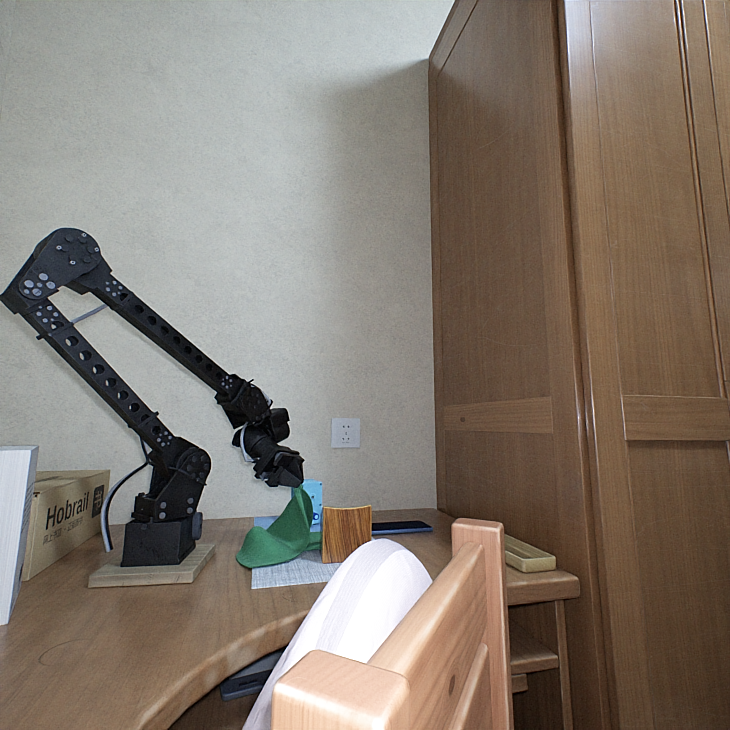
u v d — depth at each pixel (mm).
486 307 991
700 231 810
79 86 1124
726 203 835
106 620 510
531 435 811
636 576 654
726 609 699
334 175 1282
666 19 874
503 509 891
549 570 687
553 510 744
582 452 688
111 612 531
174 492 680
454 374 1137
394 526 936
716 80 876
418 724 217
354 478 1164
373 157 1326
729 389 762
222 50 1245
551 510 749
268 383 1140
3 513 512
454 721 298
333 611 287
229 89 1233
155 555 653
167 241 1125
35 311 568
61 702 362
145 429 674
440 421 1206
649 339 741
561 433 730
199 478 712
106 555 758
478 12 1097
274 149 1243
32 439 982
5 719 343
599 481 663
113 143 1126
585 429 696
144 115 1158
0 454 516
